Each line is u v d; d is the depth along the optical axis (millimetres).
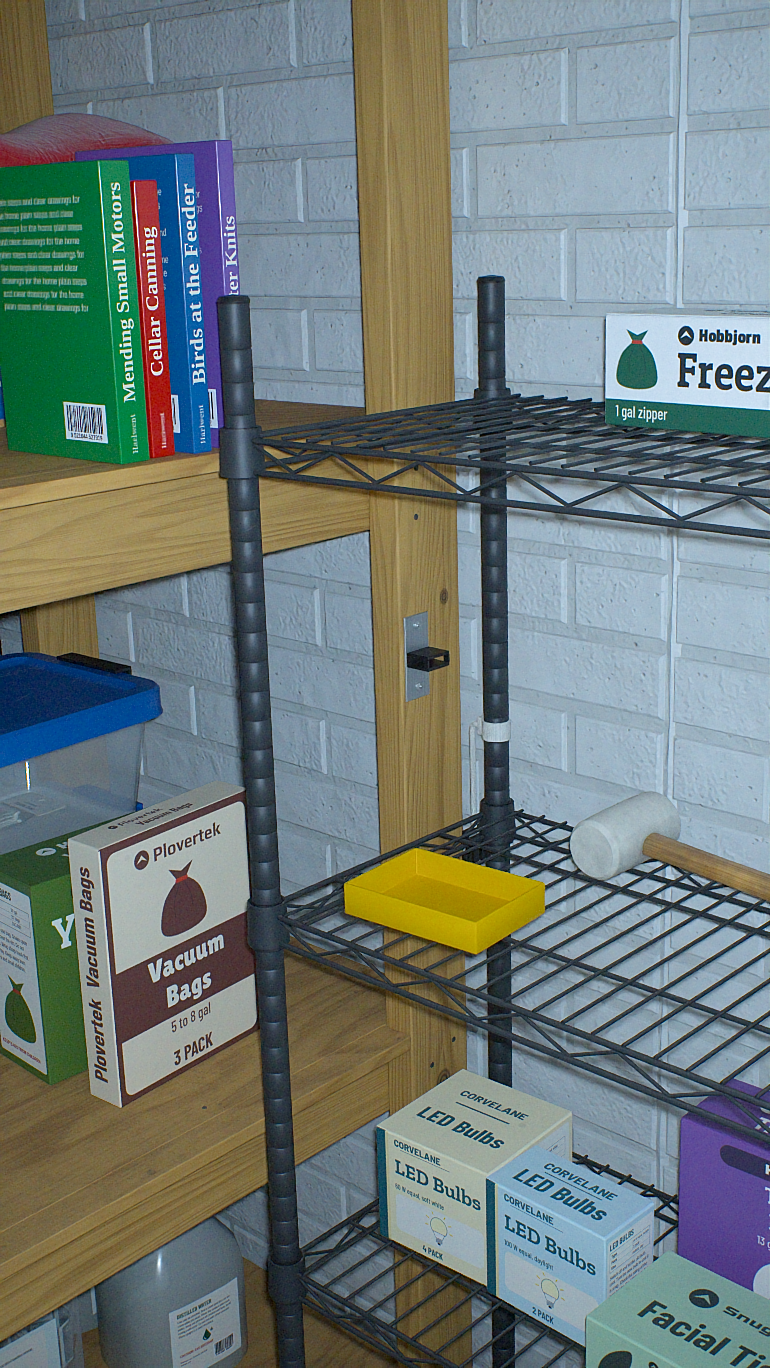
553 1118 1512
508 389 1505
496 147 1494
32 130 1500
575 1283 1372
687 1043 1580
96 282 1279
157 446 1340
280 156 1692
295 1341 1524
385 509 1543
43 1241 1368
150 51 1790
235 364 1268
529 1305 1420
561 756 1607
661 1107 1624
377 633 1589
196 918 1609
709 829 1504
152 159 1310
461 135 1525
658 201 1391
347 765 1828
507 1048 1696
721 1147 1353
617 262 1433
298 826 1919
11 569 1275
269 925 1397
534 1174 1426
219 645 1936
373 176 1459
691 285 1388
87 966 1546
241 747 1951
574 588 1555
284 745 1895
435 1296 1801
